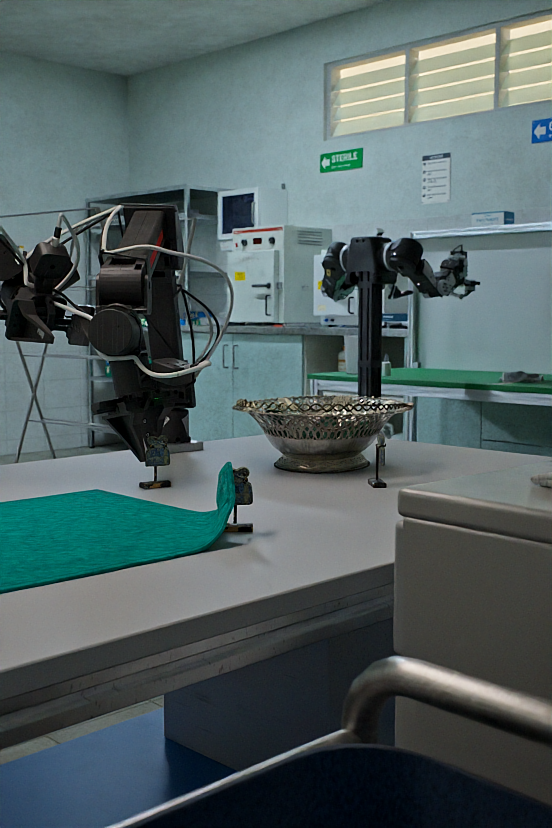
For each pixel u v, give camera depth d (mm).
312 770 547
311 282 5869
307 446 1581
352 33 5838
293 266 5759
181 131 7021
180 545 1088
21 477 1559
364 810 557
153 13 5880
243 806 515
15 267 1490
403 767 549
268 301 5750
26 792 1573
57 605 877
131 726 1822
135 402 1429
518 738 655
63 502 1334
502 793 506
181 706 1735
